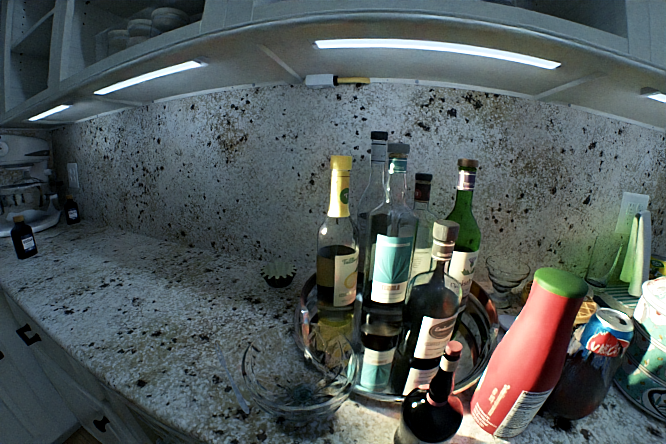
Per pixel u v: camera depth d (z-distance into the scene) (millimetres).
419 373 291
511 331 199
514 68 337
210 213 653
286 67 437
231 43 264
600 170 446
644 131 394
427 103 503
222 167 617
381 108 522
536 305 175
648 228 390
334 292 393
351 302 412
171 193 668
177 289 454
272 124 570
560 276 173
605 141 429
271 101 559
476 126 493
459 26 207
